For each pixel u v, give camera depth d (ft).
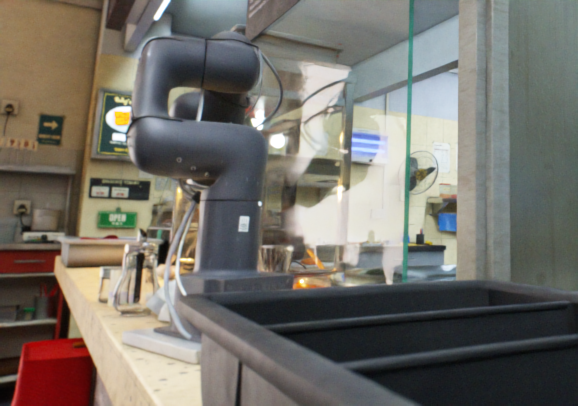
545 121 2.699
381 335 1.338
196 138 2.456
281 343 0.909
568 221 2.698
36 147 11.945
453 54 12.678
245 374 1.134
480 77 2.443
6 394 10.966
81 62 12.899
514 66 2.627
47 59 12.510
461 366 0.984
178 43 2.877
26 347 7.399
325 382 0.692
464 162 2.425
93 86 12.691
